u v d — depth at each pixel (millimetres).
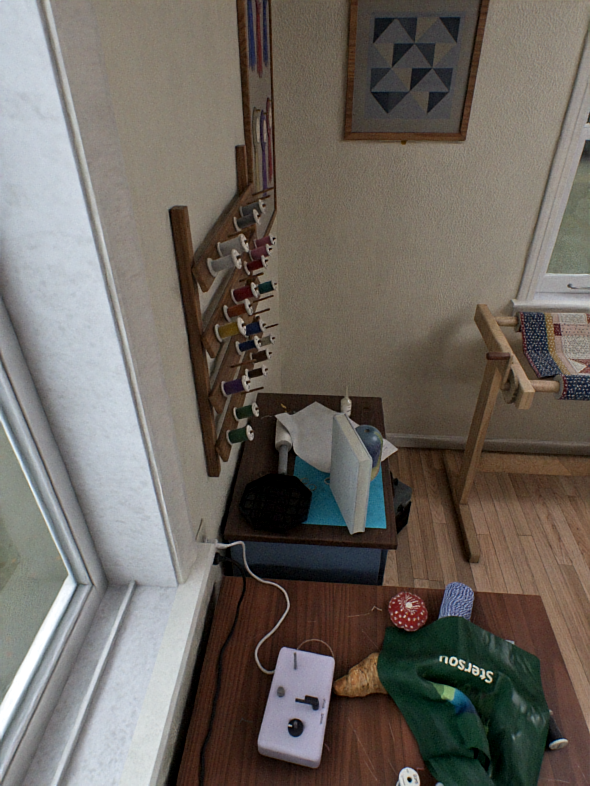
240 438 953
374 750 794
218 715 837
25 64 395
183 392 787
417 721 826
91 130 441
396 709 843
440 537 2074
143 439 623
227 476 1169
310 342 2242
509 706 807
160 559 760
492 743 789
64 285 505
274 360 2068
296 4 1551
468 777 722
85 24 416
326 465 1245
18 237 479
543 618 976
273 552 1120
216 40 907
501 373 1674
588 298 2058
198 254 843
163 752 618
